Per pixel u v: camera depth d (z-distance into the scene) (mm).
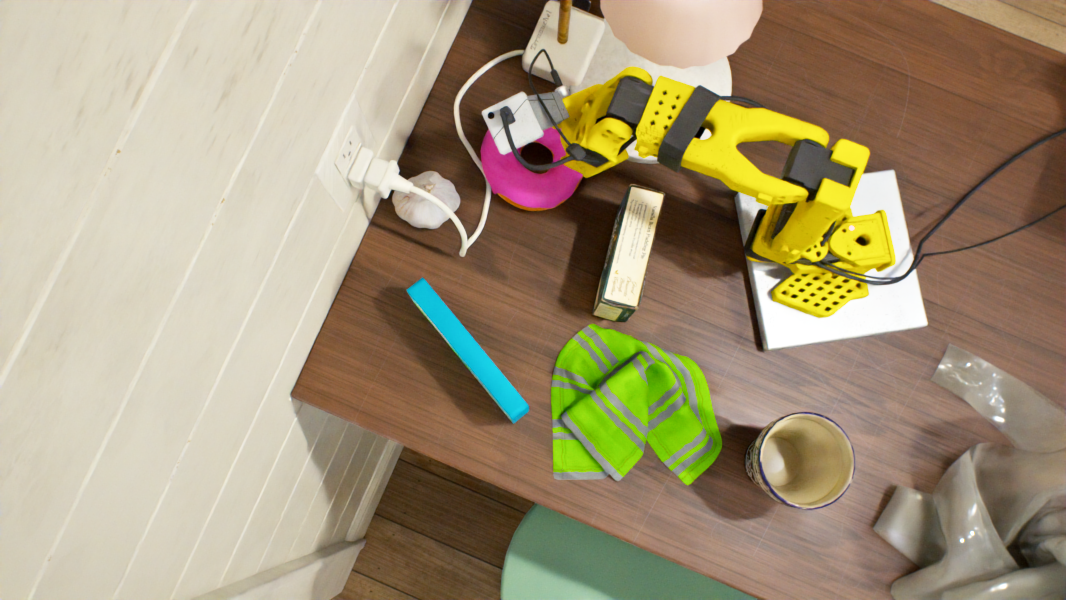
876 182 963
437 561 1824
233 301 700
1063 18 1993
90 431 563
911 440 947
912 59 1005
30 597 576
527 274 969
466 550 1827
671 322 963
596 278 969
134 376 595
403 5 801
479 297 965
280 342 852
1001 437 948
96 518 622
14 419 477
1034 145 987
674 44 766
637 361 917
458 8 975
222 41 525
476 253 972
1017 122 996
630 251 883
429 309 885
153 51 463
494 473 940
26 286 440
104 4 411
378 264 969
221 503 878
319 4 633
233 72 553
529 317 962
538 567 1200
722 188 983
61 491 558
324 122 732
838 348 960
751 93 998
